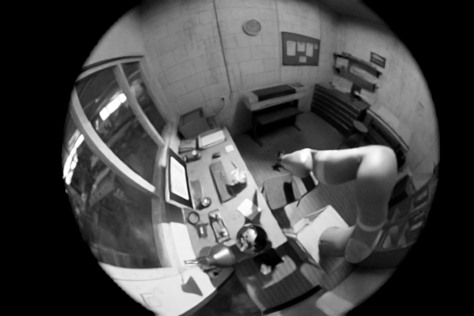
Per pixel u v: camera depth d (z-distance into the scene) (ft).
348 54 4.424
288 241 3.432
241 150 7.288
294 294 1.842
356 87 5.616
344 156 0.990
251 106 5.341
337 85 7.348
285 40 4.282
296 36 4.150
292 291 1.995
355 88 5.758
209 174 3.509
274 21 3.235
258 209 2.662
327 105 7.407
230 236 2.257
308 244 1.826
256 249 1.531
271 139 7.644
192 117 4.950
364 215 0.601
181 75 3.949
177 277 0.905
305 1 1.861
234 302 1.760
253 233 1.694
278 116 6.511
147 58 2.323
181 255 1.516
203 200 2.725
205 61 3.992
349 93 6.452
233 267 3.141
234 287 2.416
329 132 7.567
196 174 3.549
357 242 0.708
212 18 2.407
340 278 1.700
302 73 6.424
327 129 7.801
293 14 2.873
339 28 3.396
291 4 2.229
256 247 1.537
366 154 0.753
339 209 4.133
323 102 7.645
